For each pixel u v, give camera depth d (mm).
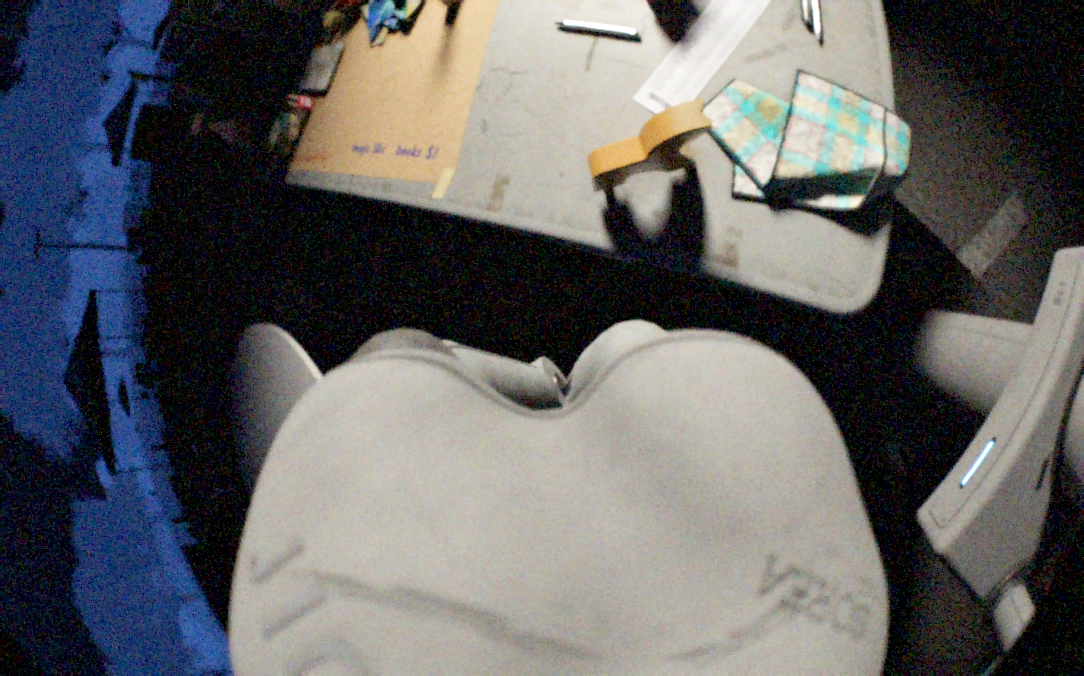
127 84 27510
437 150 612
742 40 353
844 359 600
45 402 10058
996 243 467
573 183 482
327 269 2106
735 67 362
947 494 140
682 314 1082
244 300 3009
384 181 686
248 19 985
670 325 1101
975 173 505
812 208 325
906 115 649
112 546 10955
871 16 246
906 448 481
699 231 398
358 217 1934
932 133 597
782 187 341
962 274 421
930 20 497
